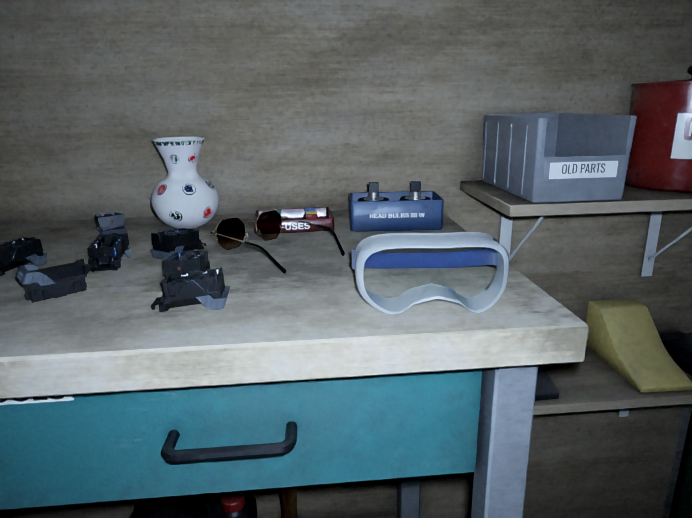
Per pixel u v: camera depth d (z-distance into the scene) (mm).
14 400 489
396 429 538
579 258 1060
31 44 852
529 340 462
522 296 534
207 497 975
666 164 823
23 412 493
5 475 512
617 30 932
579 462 1217
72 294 563
